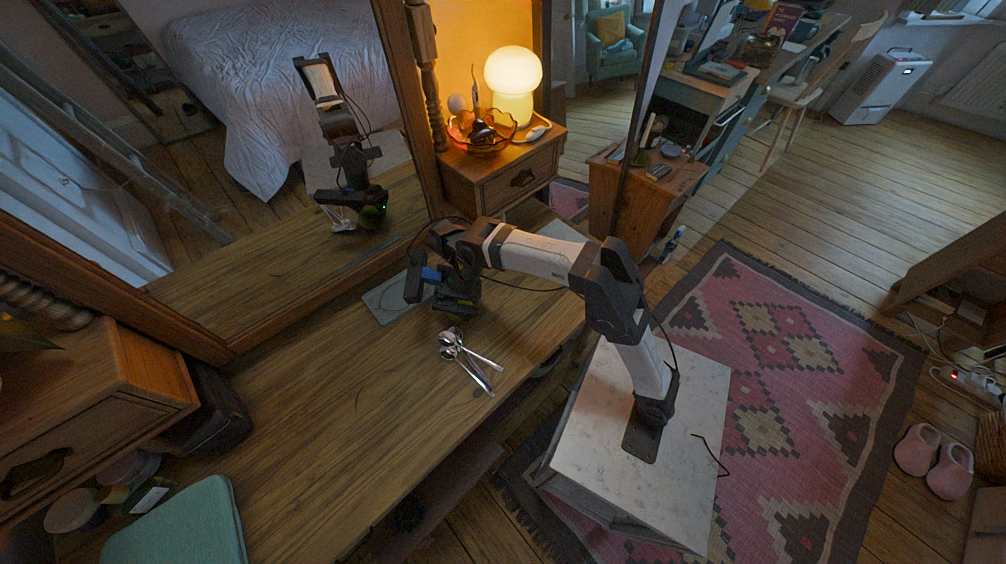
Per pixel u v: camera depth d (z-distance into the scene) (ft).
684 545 1.904
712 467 2.138
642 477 2.103
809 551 3.572
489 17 2.331
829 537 3.645
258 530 1.785
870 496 3.877
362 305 2.644
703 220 6.695
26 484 1.364
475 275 2.043
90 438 1.433
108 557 1.633
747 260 6.032
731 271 5.879
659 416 1.982
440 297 2.135
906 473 4.003
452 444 2.043
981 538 3.547
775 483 3.948
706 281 5.744
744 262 6.001
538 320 2.570
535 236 1.635
